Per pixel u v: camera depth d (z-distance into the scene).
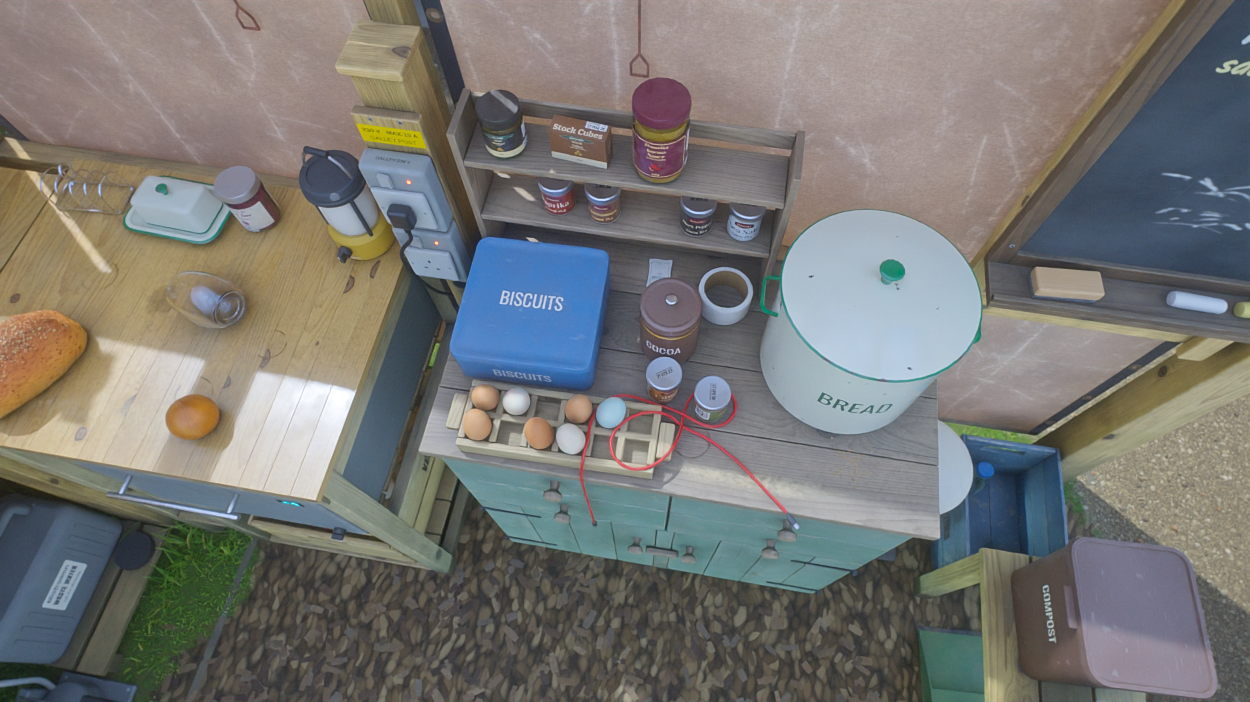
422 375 1.601
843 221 1.035
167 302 1.261
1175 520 1.975
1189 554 1.934
